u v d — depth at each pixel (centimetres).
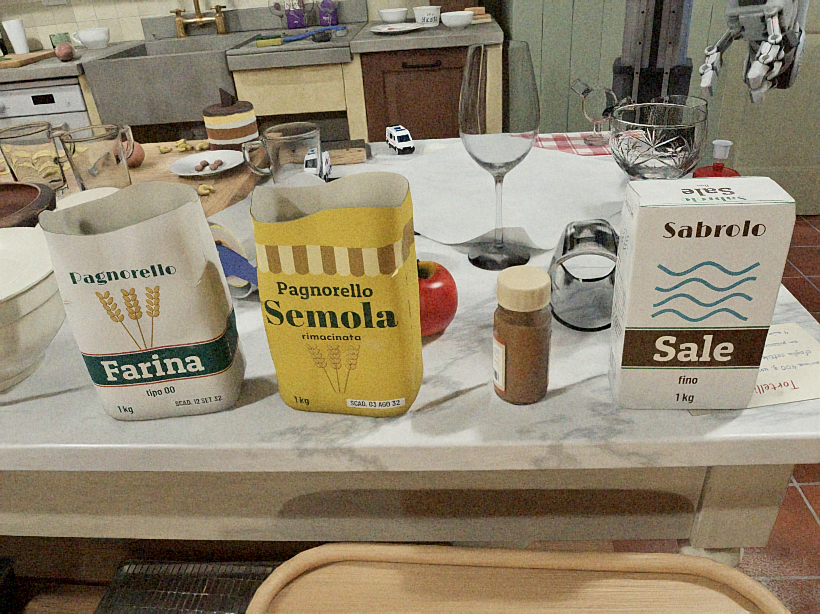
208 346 46.7
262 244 41.9
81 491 60.4
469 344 55.9
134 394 47.9
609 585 44.5
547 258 69.4
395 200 45.7
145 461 48.0
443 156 103.9
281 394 49.1
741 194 39.0
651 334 43.2
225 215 62.1
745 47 243.0
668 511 57.1
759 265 39.5
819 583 123.3
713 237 39.0
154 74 220.4
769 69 70.0
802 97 250.7
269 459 47.0
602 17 218.9
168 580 110.7
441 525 59.7
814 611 118.3
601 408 47.3
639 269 40.8
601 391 49.0
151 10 266.5
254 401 51.0
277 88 223.3
